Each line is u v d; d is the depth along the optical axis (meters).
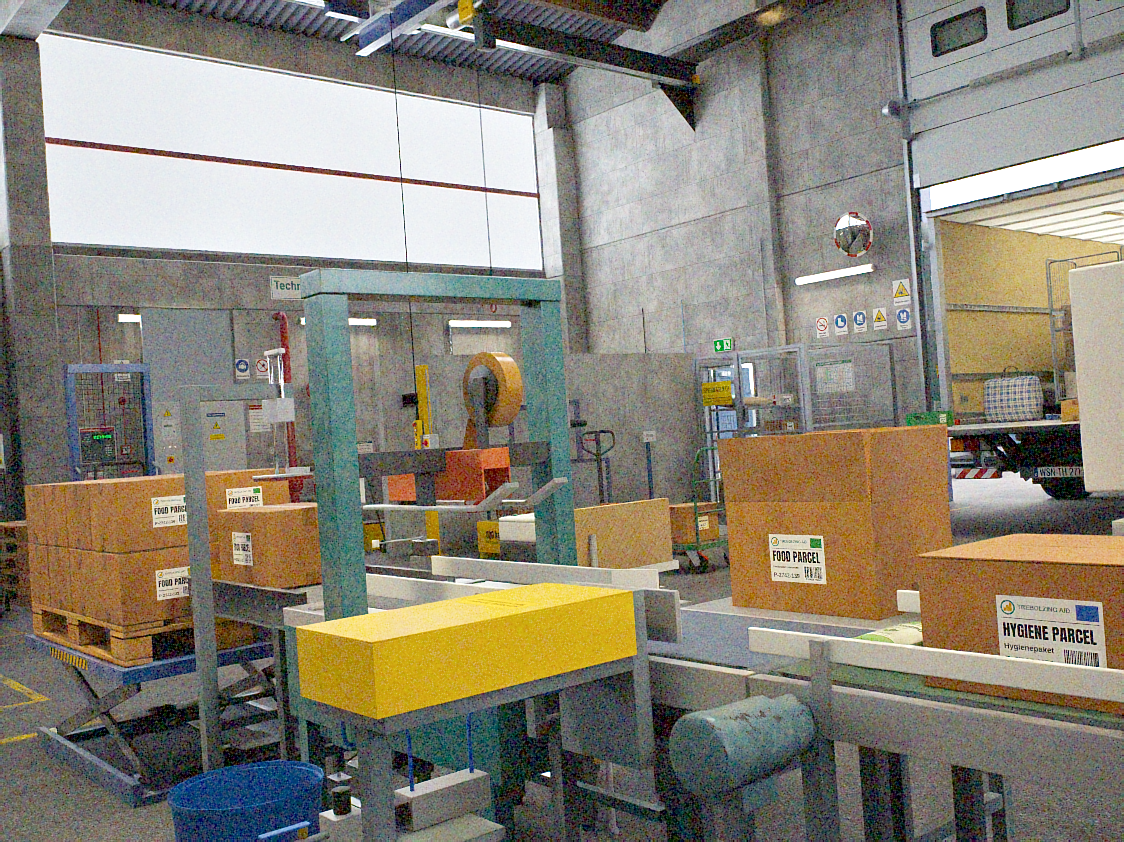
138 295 14.542
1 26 13.124
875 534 2.265
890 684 1.684
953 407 12.195
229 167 15.613
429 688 1.663
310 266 16.247
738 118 16.209
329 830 1.844
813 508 2.371
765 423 15.041
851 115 14.699
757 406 14.412
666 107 17.332
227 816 2.310
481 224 18.410
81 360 14.029
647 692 1.972
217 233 15.444
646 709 1.968
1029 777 1.454
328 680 1.716
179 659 3.880
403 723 1.648
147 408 8.979
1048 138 12.583
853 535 2.295
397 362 11.975
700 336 16.987
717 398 14.188
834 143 14.928
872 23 14.389
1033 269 13.660
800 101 15.333
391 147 17.362
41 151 13.482
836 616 2.337
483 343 18.156
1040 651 1.517
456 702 1.710
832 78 14.907
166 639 4.343
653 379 14.471
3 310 13.527
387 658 1.619
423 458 2.788
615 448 13.967
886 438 2.294
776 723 1.651
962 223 12.632
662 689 1.991
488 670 1.734
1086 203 11.957
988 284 12.939
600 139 18.554
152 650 3.851
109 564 3.862
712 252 16.720
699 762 1.600
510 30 13.887
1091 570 1.458
